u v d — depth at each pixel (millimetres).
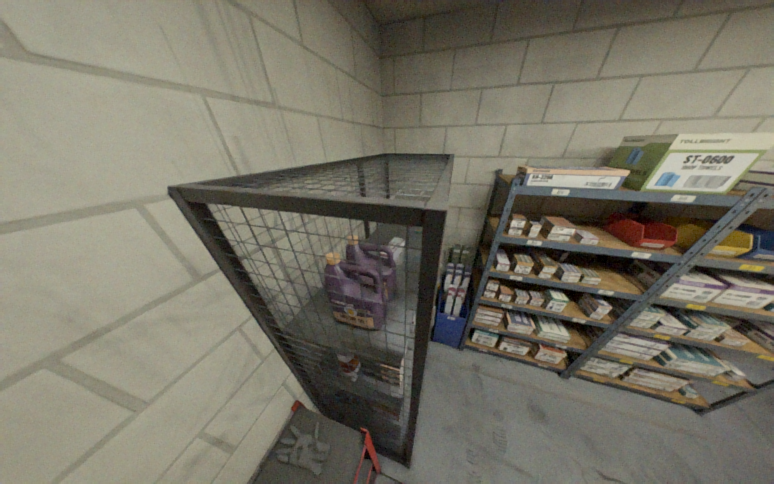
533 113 1128
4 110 230
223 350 518
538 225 1061
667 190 829
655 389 1455
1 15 222
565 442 1282
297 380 844
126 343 349
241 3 449
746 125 928
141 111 329
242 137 490
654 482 1129
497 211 1487
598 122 1070
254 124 515
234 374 557
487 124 1220
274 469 682
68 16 259
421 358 423
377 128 1302
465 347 1880
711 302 1026
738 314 985
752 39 807
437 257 264
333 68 789
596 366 1518
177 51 360
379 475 1160
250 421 635
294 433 755
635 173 889
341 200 265
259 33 495
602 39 918
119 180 317
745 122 924
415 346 404
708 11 803
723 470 1168
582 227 1240
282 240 659
